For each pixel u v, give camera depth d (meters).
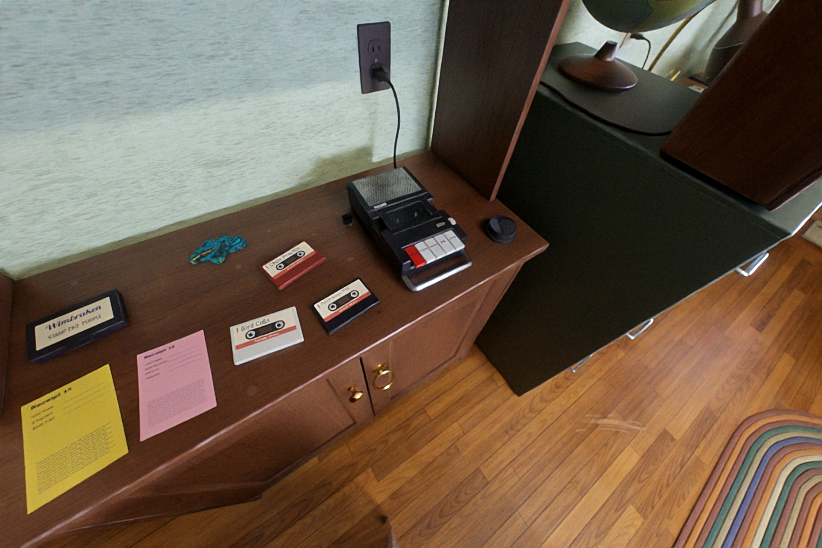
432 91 0.695
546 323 0.869
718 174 0.422
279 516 0.931
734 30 0.726
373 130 0.681
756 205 0.417
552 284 0.783
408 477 1.017
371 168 0.758
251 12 0.425
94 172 0.455
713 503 1.039
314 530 0.918
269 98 0.516
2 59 0.337
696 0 0.473
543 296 0.831
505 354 1.146
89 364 0.410
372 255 0.564
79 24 0.350
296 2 0.445
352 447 1.057
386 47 0.560
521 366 1.085
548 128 0.607
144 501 0.444
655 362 1.345
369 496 0.978
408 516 0.956
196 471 0.478
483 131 0.608
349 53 0.537
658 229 0.516
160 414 0.380
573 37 0.831
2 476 0.333
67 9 0.338
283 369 0.426
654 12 0.495
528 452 1.091
